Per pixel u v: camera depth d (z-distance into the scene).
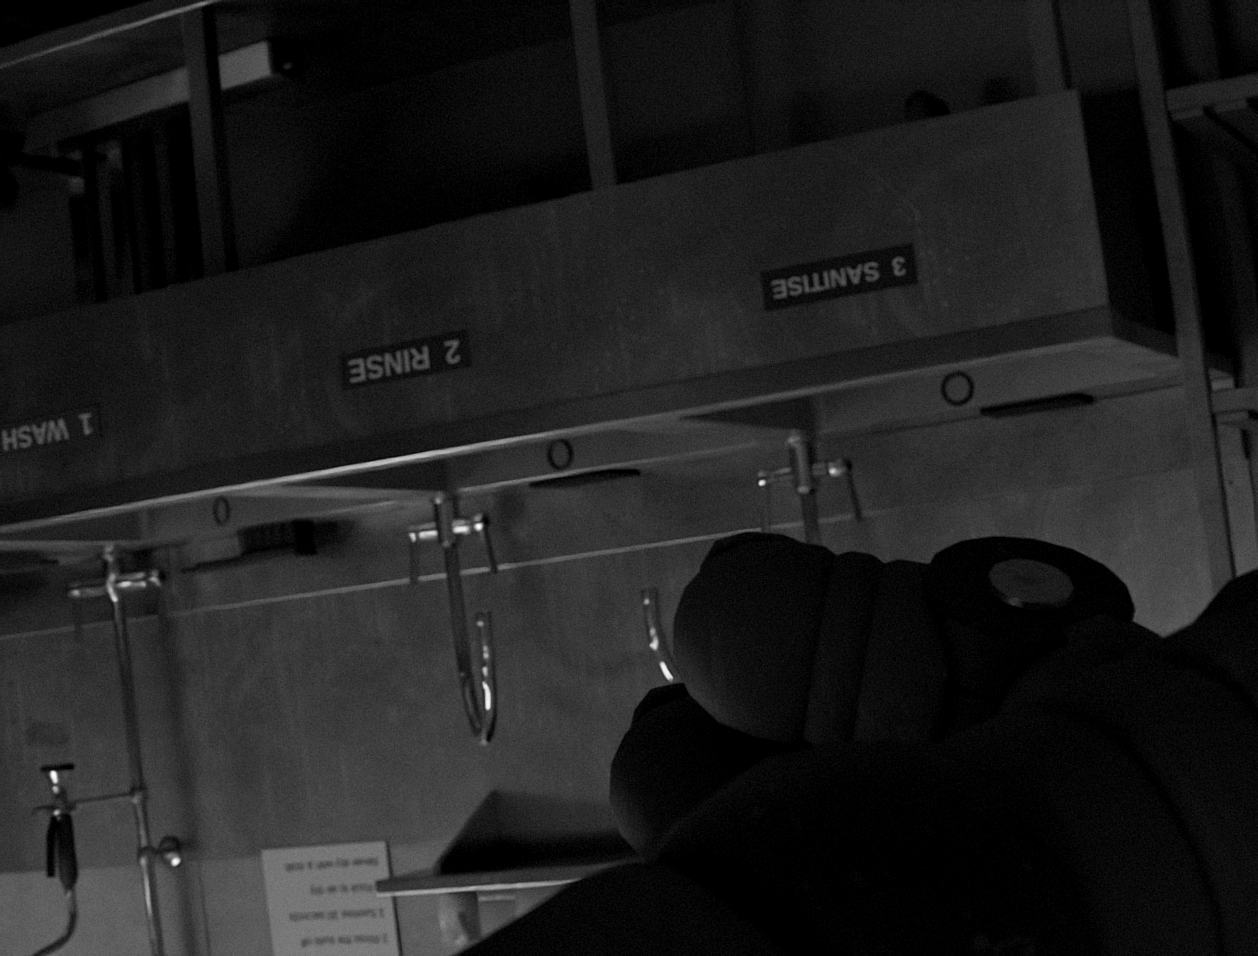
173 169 4.151
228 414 3.218
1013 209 2.728
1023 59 3.461
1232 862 0.102
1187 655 0.110
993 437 3.452
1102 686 0.108
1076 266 2.693
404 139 3.936
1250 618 0.112
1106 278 2.950
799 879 0.095
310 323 3.160
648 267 2.937
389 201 3.947
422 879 3.620
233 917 4.070
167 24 3.355
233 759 4.069
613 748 3.741
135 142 4.022
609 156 2.993
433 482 3.638
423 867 3.898
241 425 3.208
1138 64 2.858
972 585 0.154
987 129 2.743
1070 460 3.399
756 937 0.092
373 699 3.942
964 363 2.748
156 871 4.146
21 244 4.307
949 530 3.499
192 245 4.129
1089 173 2.688
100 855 4.199
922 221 2.778
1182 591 3.341
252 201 4.073
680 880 0.096
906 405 3.356
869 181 2.808
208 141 3.274
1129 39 3.388
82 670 4.221
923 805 0.097
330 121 4.003
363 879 3.943
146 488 3.272
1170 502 3.351
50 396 3.360
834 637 0.152
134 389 3.291
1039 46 2.742
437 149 3.907
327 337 3.147
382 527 3.917
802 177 2.847
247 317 3.206
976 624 0.149
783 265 2.856
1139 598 3.369
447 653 3.879
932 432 3.494
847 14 3.586
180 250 4.140
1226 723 0.105
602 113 2.998
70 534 3.782
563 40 3.805
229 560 3.955
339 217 3.991
